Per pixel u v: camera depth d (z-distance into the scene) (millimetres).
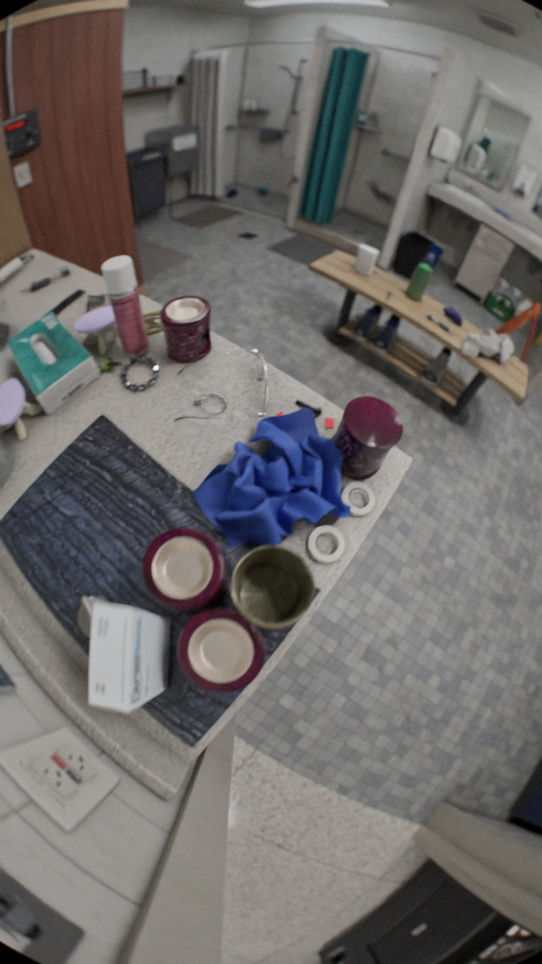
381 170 2235
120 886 72
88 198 1080
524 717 1023
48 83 365
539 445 1724
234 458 423
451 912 301
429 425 1655
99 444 463
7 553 375
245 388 534
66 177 887
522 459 1650
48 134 617
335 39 799
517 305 2471
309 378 1696
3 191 504
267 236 2427
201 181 2579
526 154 1245
